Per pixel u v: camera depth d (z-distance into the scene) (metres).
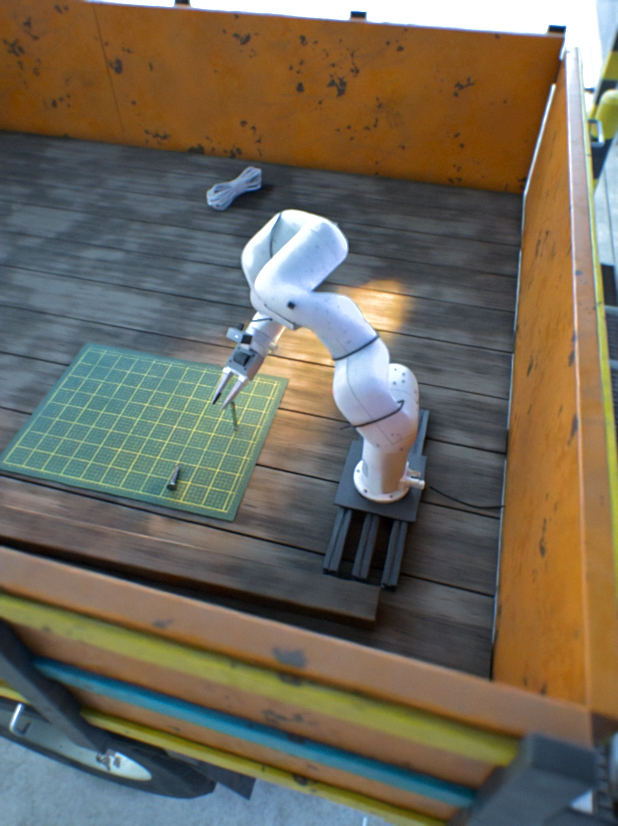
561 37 1.881
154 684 0.760
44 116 2.573
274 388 1.565
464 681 0.571
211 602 1.173
